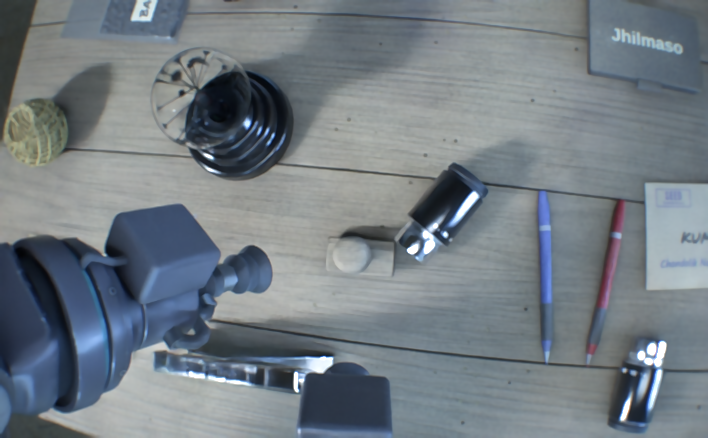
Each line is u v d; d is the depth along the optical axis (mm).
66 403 207
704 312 448
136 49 548
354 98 510
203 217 522
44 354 175
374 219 499
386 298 492
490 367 475
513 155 486
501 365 473
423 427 478
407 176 499
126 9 546
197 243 233
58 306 189
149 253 214
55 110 518
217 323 512
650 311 457
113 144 543
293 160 514
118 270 224
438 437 476
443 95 499
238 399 504
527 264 477
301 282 504
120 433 519
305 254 505
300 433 188
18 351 171
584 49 483
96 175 543
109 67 551
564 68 485
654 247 458
